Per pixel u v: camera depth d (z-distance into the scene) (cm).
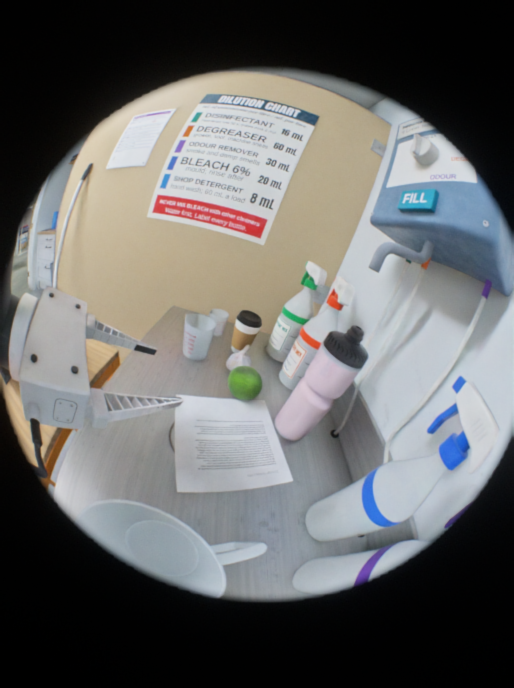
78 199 36.7
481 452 5.0
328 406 28.2
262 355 54.3
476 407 7.9
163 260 56.7
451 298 19.9
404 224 18.6
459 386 11.2
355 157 39.9
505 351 8.8
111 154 30.5
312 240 56.1
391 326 33.4
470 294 16.0
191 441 25.8
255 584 7.4
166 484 18.1
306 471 27.3
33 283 117.5
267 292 64.6
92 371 25.2
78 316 11.2
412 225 17.1
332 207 50.3
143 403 13.8
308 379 28.0
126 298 62.1
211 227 52.7
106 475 14.4
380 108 28.5
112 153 30.2
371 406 32.5
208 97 24.3
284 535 16.1
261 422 34.3
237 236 54.7
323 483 25.6
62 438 14.1
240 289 63.7
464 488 7.0
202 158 40.2
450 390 17.2
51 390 5.5
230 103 27.7
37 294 123.4
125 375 30.4
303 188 47.3
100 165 31.7
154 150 35.3
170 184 43.6
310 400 27.9
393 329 29.2
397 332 31.4
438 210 11.9
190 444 25.3
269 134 36.8
